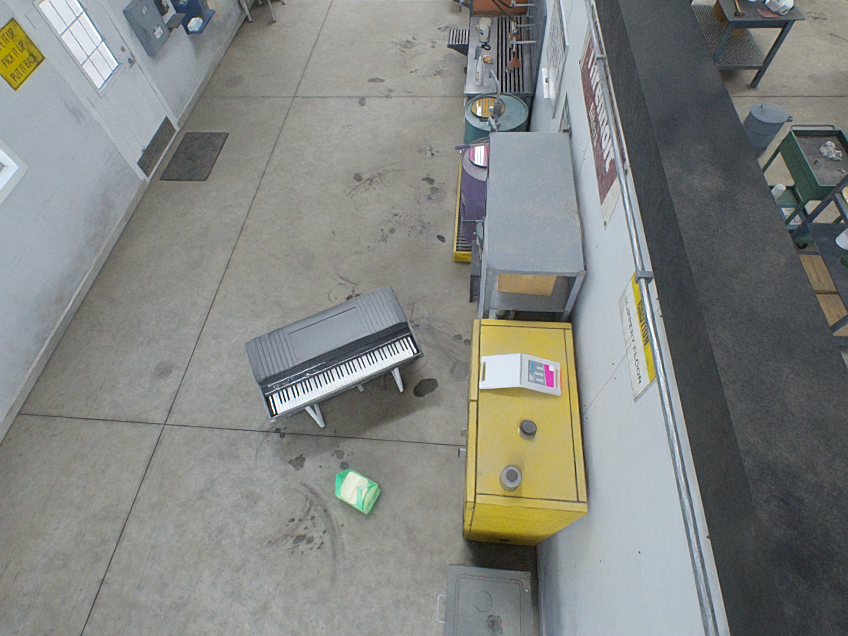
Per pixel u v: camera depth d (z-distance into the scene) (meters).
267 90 6.412
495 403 2.132
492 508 1.974
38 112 4.109
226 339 4.289
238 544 3.352
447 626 2.402
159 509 3.515
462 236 4.594
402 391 3.910
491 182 2.426
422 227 4.886
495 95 4.377
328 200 5.186
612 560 1.669
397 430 3.733
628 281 1.627
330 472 3.587
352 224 4.969
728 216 1.183
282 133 5.880
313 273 4.643
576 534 2.206
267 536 3.369
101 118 4.775
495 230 2.248
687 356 1.118
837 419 0.896
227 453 3.715
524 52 4.940
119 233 5.082
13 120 3.891
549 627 2.754
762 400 0.925
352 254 4.745
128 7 5.051
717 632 0.936
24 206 4.018
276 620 3.090
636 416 1.495
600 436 1.883
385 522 3.373
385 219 4.979
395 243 4.790
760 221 1.168
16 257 3.967
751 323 1.017
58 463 3.754
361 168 5.438
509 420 2.085
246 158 5.659
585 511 1.867
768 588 0.778
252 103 6.268
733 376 0.955
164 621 3.125
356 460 3.624
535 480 1.942
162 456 3.734
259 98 6.321
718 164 1.285
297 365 3.142
